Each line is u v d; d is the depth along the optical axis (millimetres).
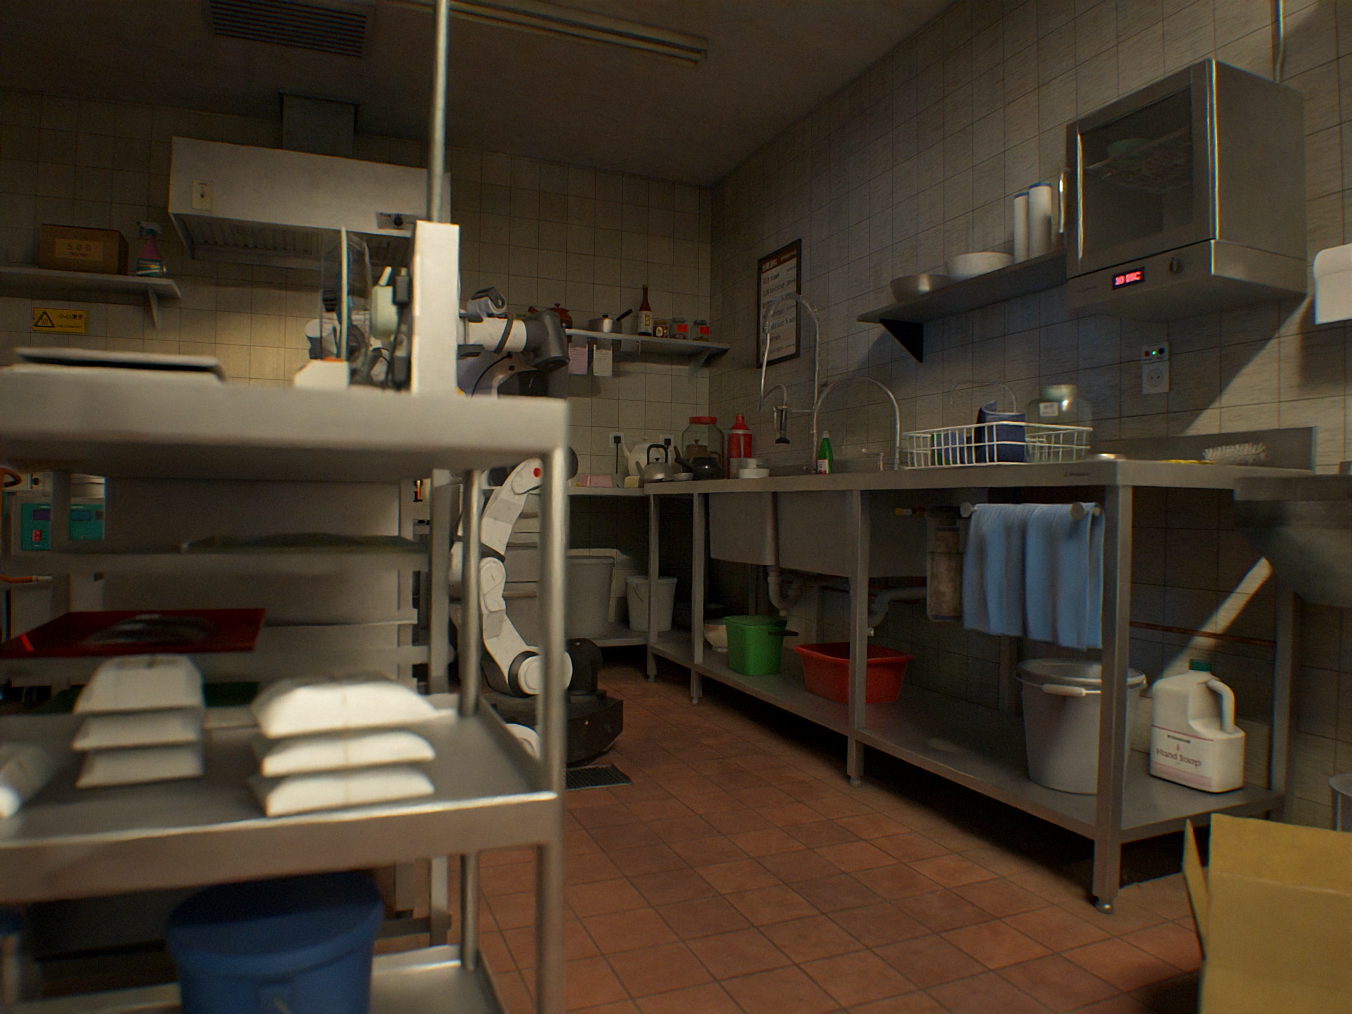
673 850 2040
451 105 3946
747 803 2378
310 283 4170
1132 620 2381
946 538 2320
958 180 3051
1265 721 2023
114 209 3843
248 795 807
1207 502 2177
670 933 1633
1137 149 1995
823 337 3863
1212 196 1800
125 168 3856
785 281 4163
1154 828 1750
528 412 747
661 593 4355
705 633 3852
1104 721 1720
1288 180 1898
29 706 3193
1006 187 2835
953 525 2327
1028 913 1716
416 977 1117
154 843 642
